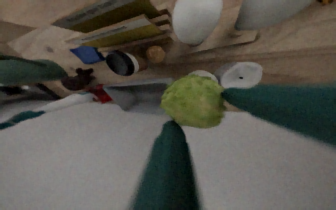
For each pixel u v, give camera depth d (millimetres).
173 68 236
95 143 225
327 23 127
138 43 181
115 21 147
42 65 307
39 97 635
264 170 138
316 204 103
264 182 125
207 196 118
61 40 264
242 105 60
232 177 134
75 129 291
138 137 230
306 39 143
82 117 364
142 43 184
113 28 119
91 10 115
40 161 193
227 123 245
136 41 179
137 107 311
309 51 151
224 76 157
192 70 227
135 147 202
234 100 64
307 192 113
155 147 52
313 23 130
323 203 103
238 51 176
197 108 63
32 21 1080
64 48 283
